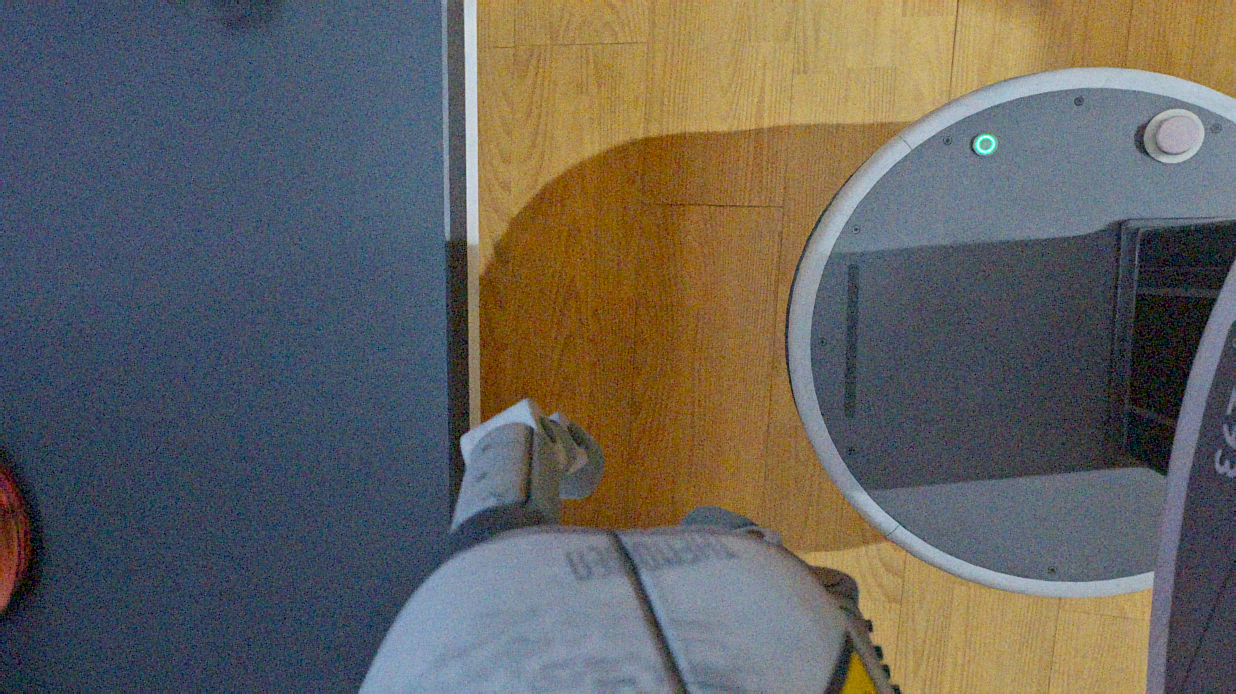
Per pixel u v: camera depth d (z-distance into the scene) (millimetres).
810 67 952
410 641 78
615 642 70
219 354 325
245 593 336
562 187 1045
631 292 1039
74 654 364
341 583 323
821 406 762
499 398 1102
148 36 315
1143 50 865
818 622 79
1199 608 194
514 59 1040
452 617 76
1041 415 715
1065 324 701
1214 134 656
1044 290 702
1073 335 701
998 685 983
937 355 731
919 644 1001
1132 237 671
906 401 742
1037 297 704
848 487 767
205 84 312
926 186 716
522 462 117
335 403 314
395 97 292
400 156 295
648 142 1010
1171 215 671
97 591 356
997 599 972
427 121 291
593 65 1016
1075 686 961
